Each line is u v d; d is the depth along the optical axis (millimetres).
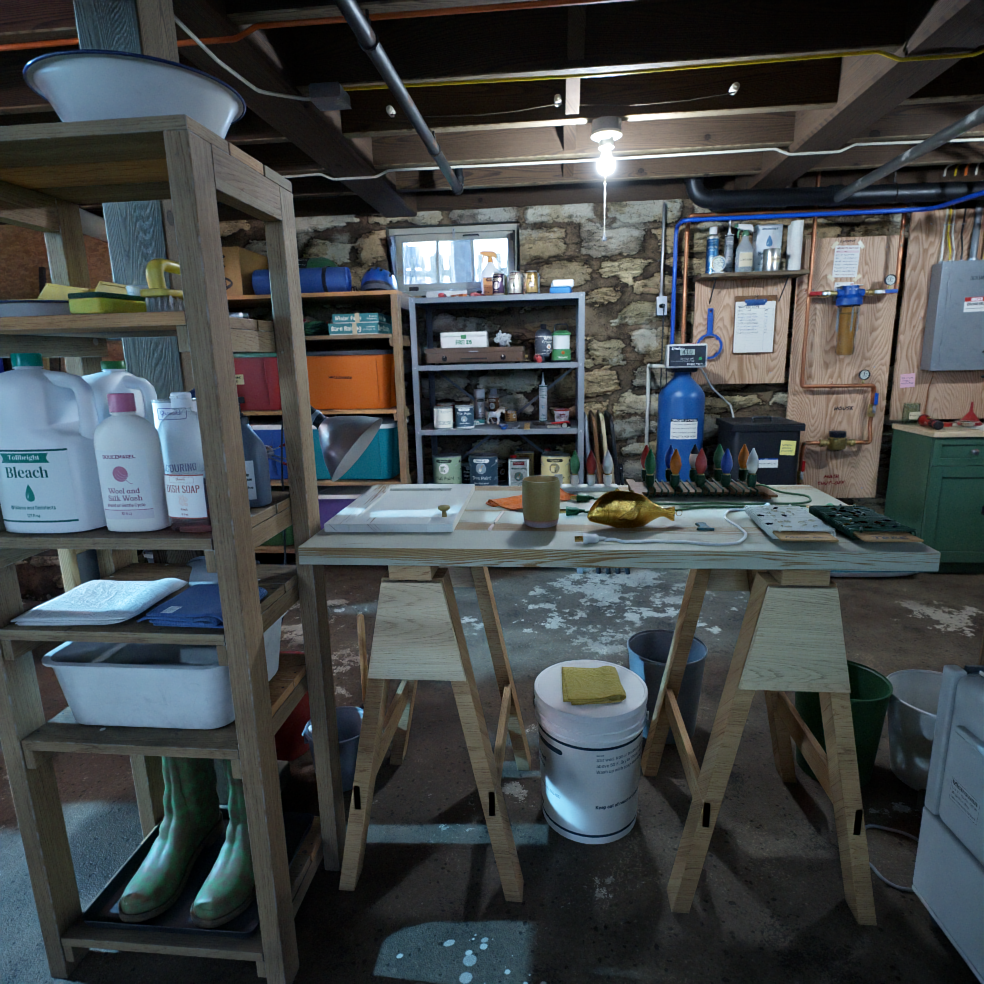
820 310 3509
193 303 946
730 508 1470
